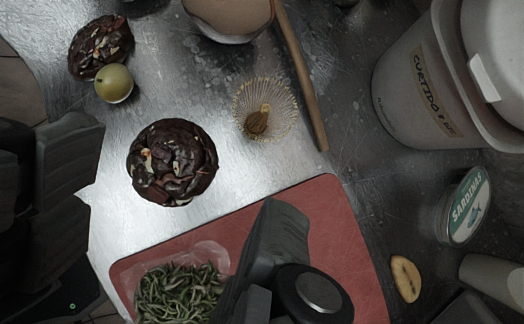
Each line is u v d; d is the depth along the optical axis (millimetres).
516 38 154
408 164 377
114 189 314
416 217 374
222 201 333
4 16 302
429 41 230
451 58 198
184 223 324
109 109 318
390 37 387
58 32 308
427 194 379
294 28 362
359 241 344
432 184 382
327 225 338
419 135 322
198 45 340
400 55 297
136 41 328
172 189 291
